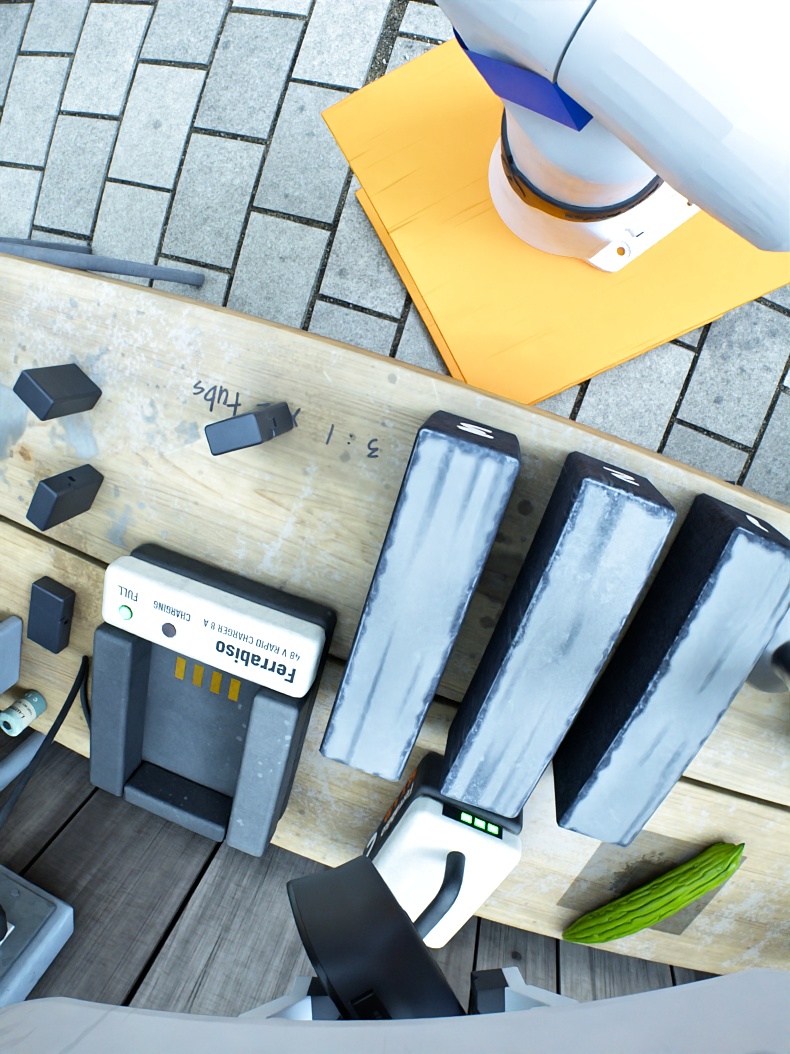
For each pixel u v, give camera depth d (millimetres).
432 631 370
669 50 160
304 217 996
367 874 185
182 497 470
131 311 434
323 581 465
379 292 1010
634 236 465
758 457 955
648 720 358
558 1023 113
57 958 405
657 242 497
